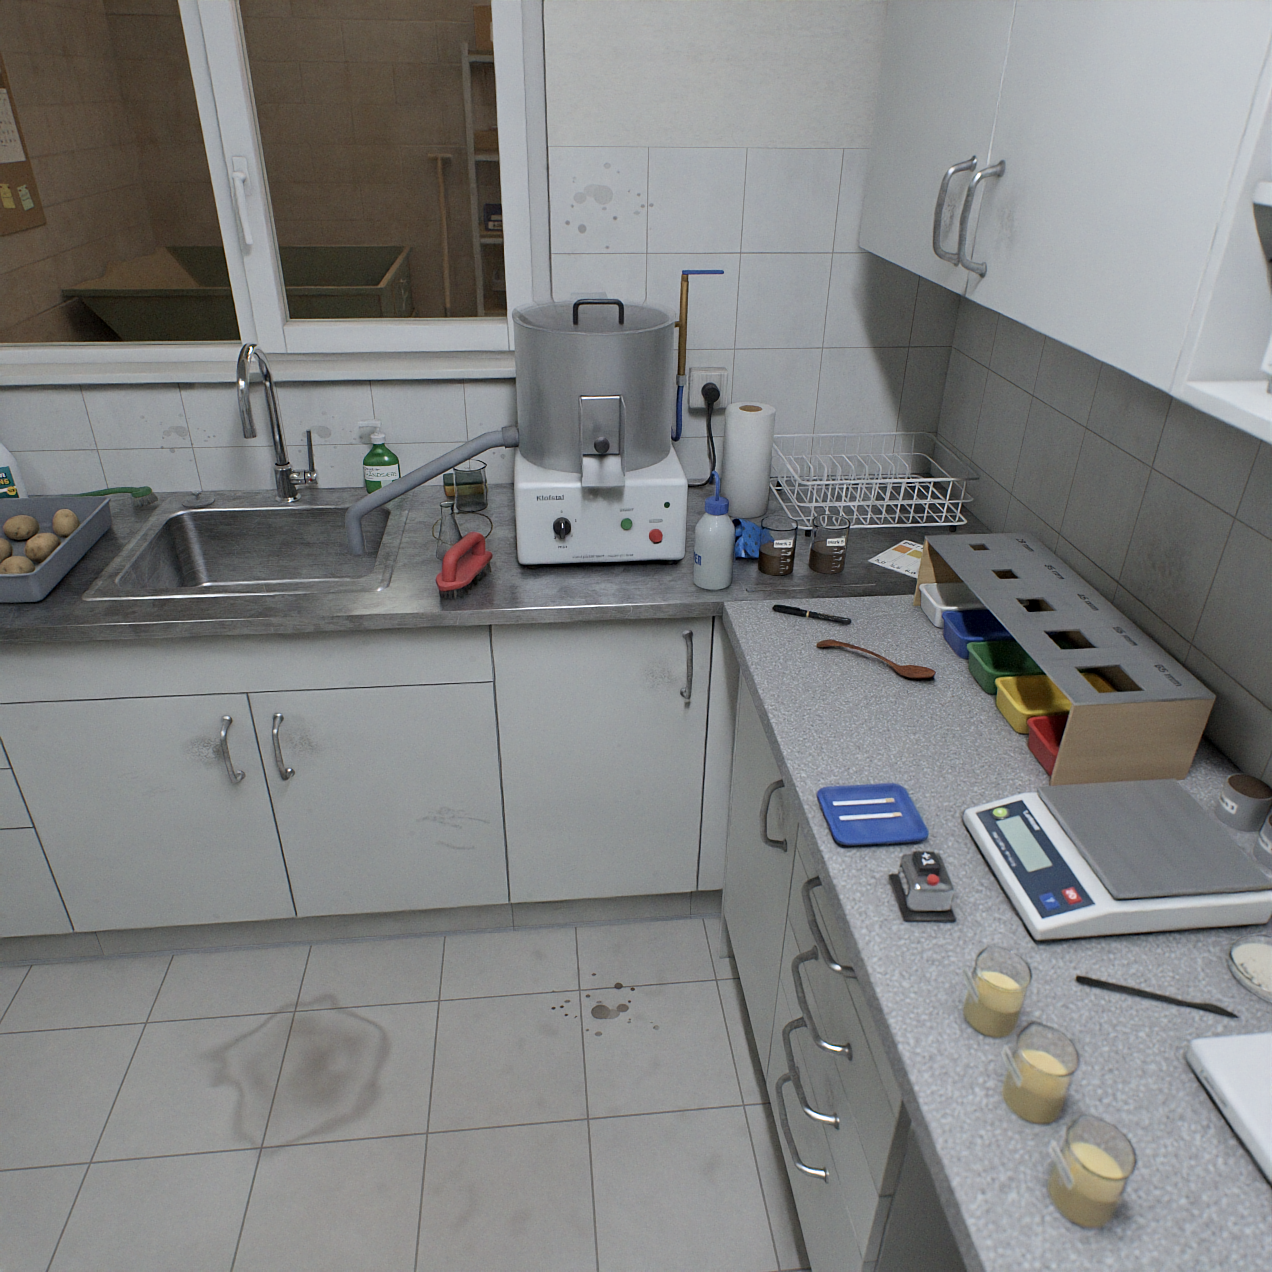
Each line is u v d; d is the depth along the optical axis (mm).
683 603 1722
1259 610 1275
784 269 2057
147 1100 1842
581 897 2104
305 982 2088
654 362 1726
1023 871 1091
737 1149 1771
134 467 2123
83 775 1818
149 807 1870
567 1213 1667
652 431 1788
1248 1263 758
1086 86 1083
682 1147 1773
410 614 1677
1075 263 1119
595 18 1799
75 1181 1705
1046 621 1394
